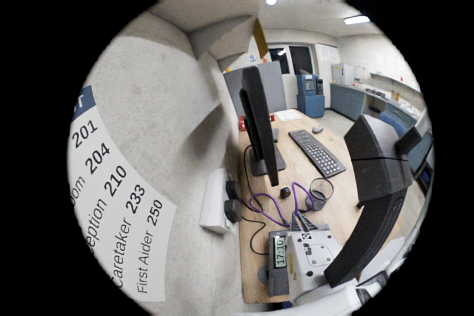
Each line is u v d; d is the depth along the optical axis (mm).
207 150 287
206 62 398
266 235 294
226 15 129
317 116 2250
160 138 126
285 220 308
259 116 178
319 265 53
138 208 65
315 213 298
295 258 74
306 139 592
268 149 228
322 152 478
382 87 686
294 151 563
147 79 86
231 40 367
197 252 123
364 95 1117
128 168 65
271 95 1033
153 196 92
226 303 80
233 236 277
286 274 152
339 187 328
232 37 331
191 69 240
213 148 333
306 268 55
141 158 87
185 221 134
